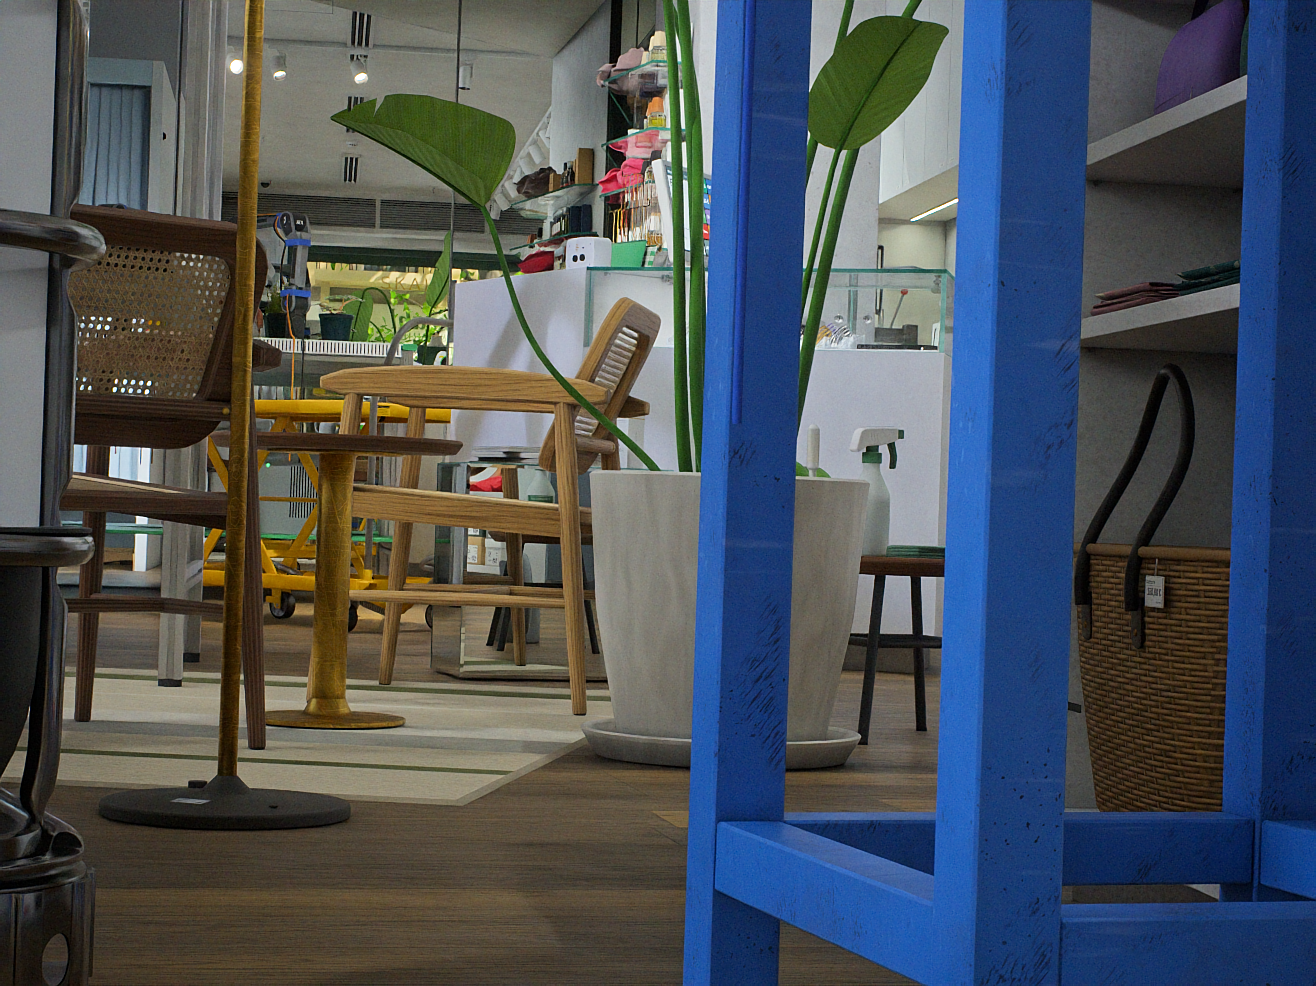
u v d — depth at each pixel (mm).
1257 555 1376
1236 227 2510
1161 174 2430
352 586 7072
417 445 3981
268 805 2859
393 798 3113
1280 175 1370
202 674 5137
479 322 6787
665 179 7265
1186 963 1016
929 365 6068
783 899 1183
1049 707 995
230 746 2918
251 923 2187
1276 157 1372
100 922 2165
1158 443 2499
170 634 4780
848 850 1181
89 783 3165
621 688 3748
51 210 1855
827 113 3585
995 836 988
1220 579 2087
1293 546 1373
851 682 5700
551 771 3539
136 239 3444
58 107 1853
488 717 4334
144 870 2473
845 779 3572
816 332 3819
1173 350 2491
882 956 1072
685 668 3662
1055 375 995
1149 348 2475
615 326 4483
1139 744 2205
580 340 6315
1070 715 2487
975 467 997
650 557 3667
